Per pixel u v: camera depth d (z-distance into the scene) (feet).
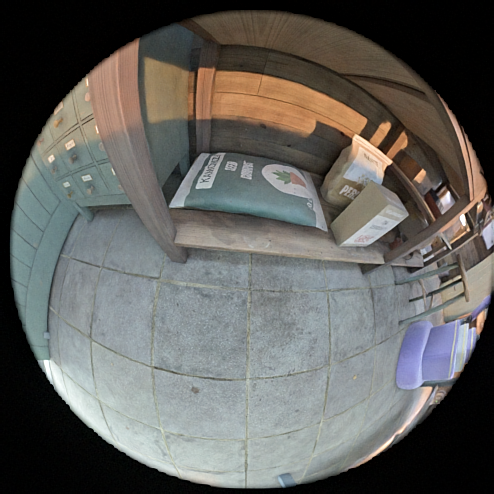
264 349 1.467
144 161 0.560
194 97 1.174
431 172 1.339
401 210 0.956
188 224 1.391
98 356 0.833
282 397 1.168
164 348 1.242
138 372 0.974
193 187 1.339
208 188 1.293
